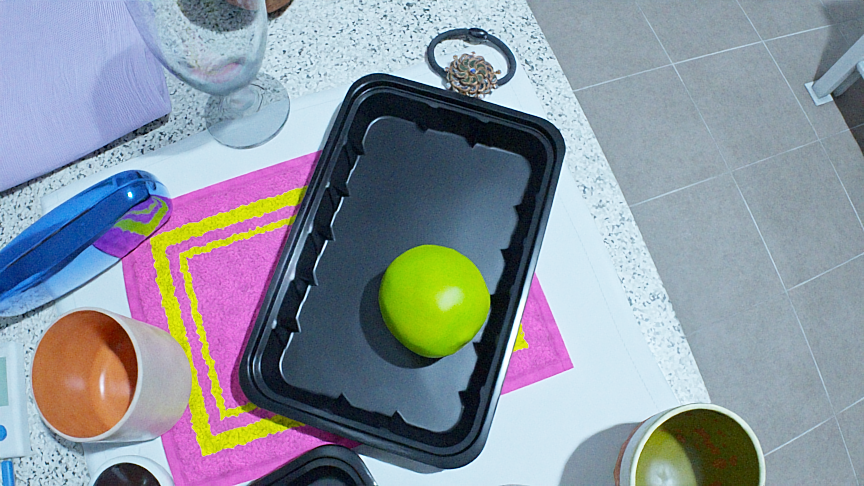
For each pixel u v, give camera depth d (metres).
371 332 0.423
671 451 0.393
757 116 1.505
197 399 0.410
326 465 0.381
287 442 0.402
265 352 0.400
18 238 0.372
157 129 0.475
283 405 0.381
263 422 0.406
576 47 1.554
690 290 1.365
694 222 1.414
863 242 1.405
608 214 0.457
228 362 0.418
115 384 0.412
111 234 0.385
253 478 0.395
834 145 1.486
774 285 1.369
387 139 0.467
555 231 0.452
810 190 1.445
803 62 1.564
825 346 1.325
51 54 0.469
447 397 0.411
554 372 0.418
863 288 1.368
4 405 0.392
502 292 0.422
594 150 0.473
